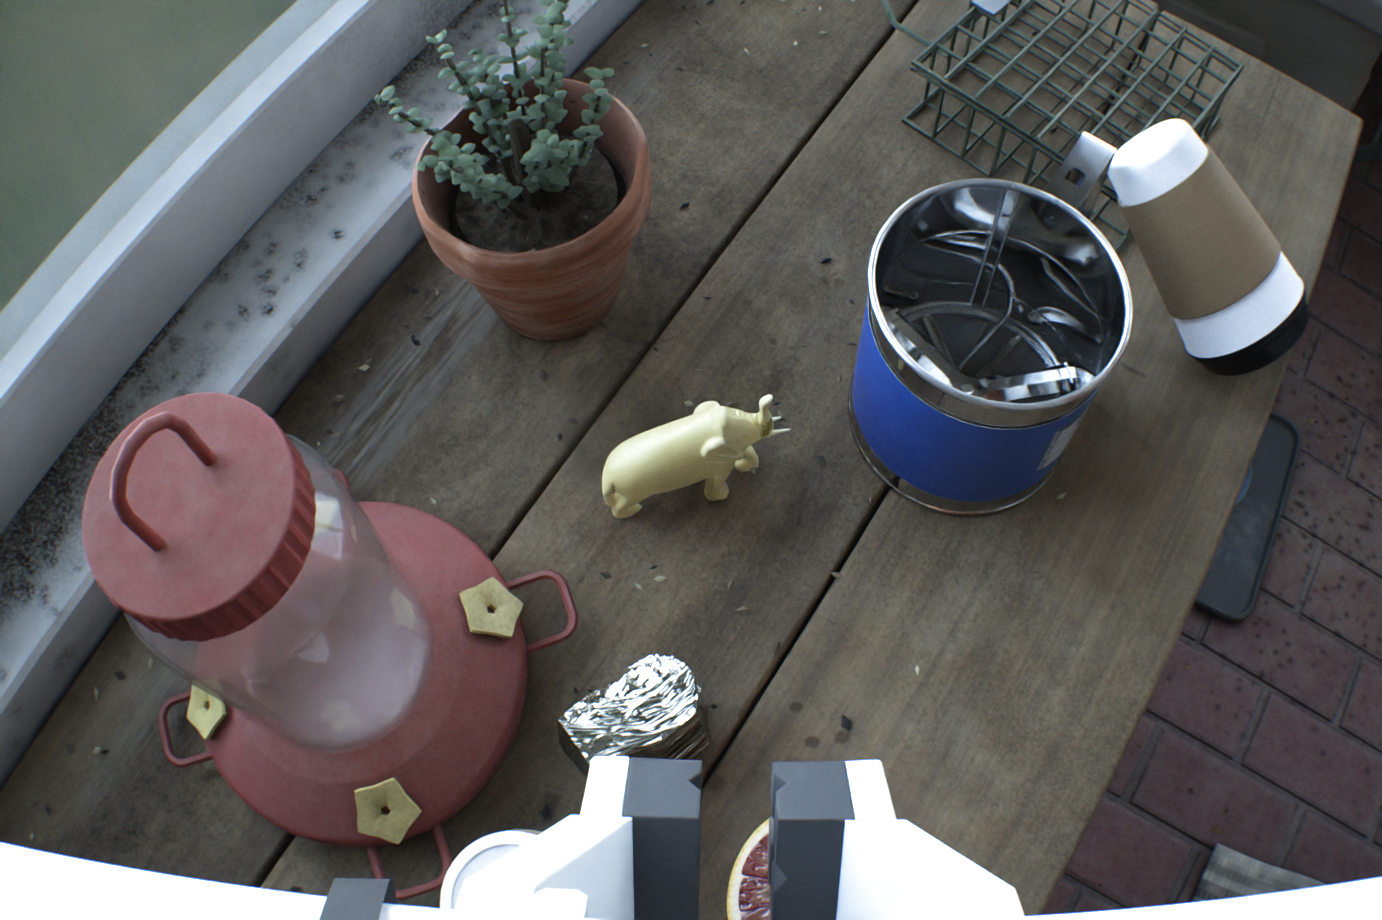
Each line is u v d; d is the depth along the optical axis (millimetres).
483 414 509
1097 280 438
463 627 435
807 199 556
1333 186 560
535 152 406
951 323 524
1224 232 449
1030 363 502
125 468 265
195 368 489
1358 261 1500
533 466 497
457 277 541
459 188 480
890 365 423
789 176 563
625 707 417
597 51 605
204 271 505
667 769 145
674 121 580
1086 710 444
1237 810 1178
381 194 528
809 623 465
